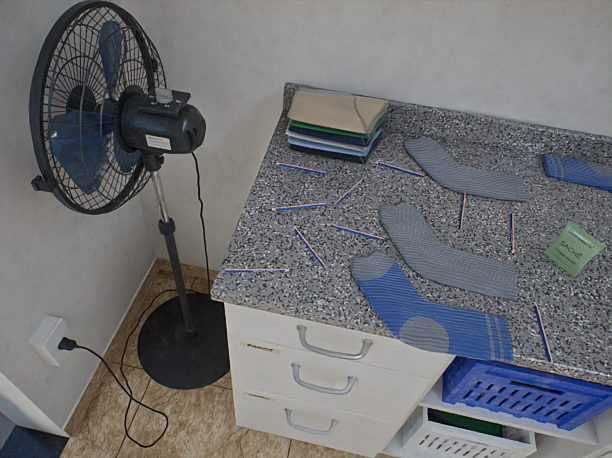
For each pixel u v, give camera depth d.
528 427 1.026
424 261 0.807
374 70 1.033
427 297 0.767
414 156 1.024
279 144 1.029
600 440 1.010
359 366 0.902
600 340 0.734
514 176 0.994
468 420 1.306
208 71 1.123
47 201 1.062
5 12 0.836
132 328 1.661
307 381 1.009
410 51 0.984
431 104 1.067
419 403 1.050
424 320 0.721
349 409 1.081
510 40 0.927
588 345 0.726
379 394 0.982
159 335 1.620
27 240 1.019
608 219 0.936
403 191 0.949
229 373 1.571
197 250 1.710
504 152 1.072
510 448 1.180
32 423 1.349
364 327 0.730
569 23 0.882
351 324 0.731
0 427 1.401
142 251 1.664
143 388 1.514
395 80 1.041
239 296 0.741
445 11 0.910
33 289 1.075
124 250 1.514
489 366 0.886
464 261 0.813
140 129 0.872
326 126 0.941
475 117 1.040
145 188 1.503
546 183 1.003
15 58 0.881
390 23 0.949
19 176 0.954
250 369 1.023
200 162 1.362
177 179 1.439
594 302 0.786
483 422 1.303
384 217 0.879
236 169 1.353
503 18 0.899
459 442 1.234
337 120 0.950
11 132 0.908
